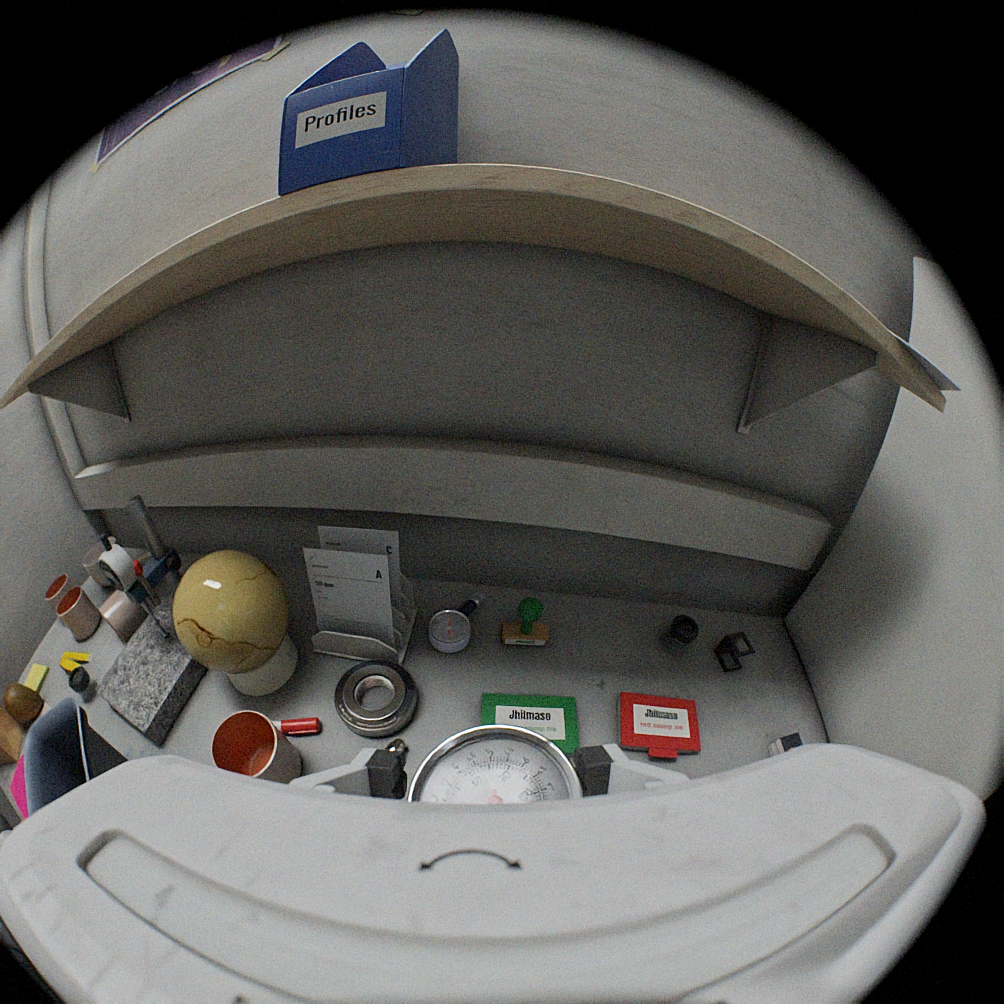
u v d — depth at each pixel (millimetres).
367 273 318
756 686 427
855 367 143
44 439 410
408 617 509
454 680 455
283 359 402
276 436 490
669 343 325
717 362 321
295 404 451
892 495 237
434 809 66
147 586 366
